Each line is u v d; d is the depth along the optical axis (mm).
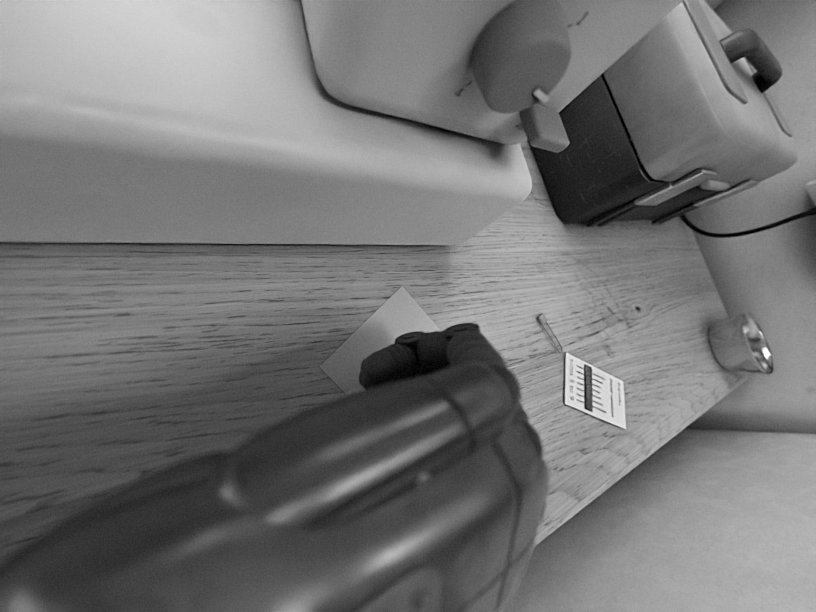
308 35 122
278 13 117
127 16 90
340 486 54
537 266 292
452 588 64
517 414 93
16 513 108
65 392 121
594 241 358
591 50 115
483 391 71
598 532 343
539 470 78
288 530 50
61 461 116
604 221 351
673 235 486
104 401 126
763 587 236
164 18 95
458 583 65
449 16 92
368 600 53
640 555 296
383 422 61
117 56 86
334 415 62
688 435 537
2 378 115
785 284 462
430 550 60
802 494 326
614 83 264
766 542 277
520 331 257
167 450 132
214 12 104
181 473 55
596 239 362
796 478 354
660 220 431
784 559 256
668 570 272
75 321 128
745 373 480
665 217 425
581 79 128
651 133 249
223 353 151
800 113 435
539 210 319
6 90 73
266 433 59
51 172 89
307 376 167
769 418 490
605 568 291
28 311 122
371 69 103
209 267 158
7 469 110
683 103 232
